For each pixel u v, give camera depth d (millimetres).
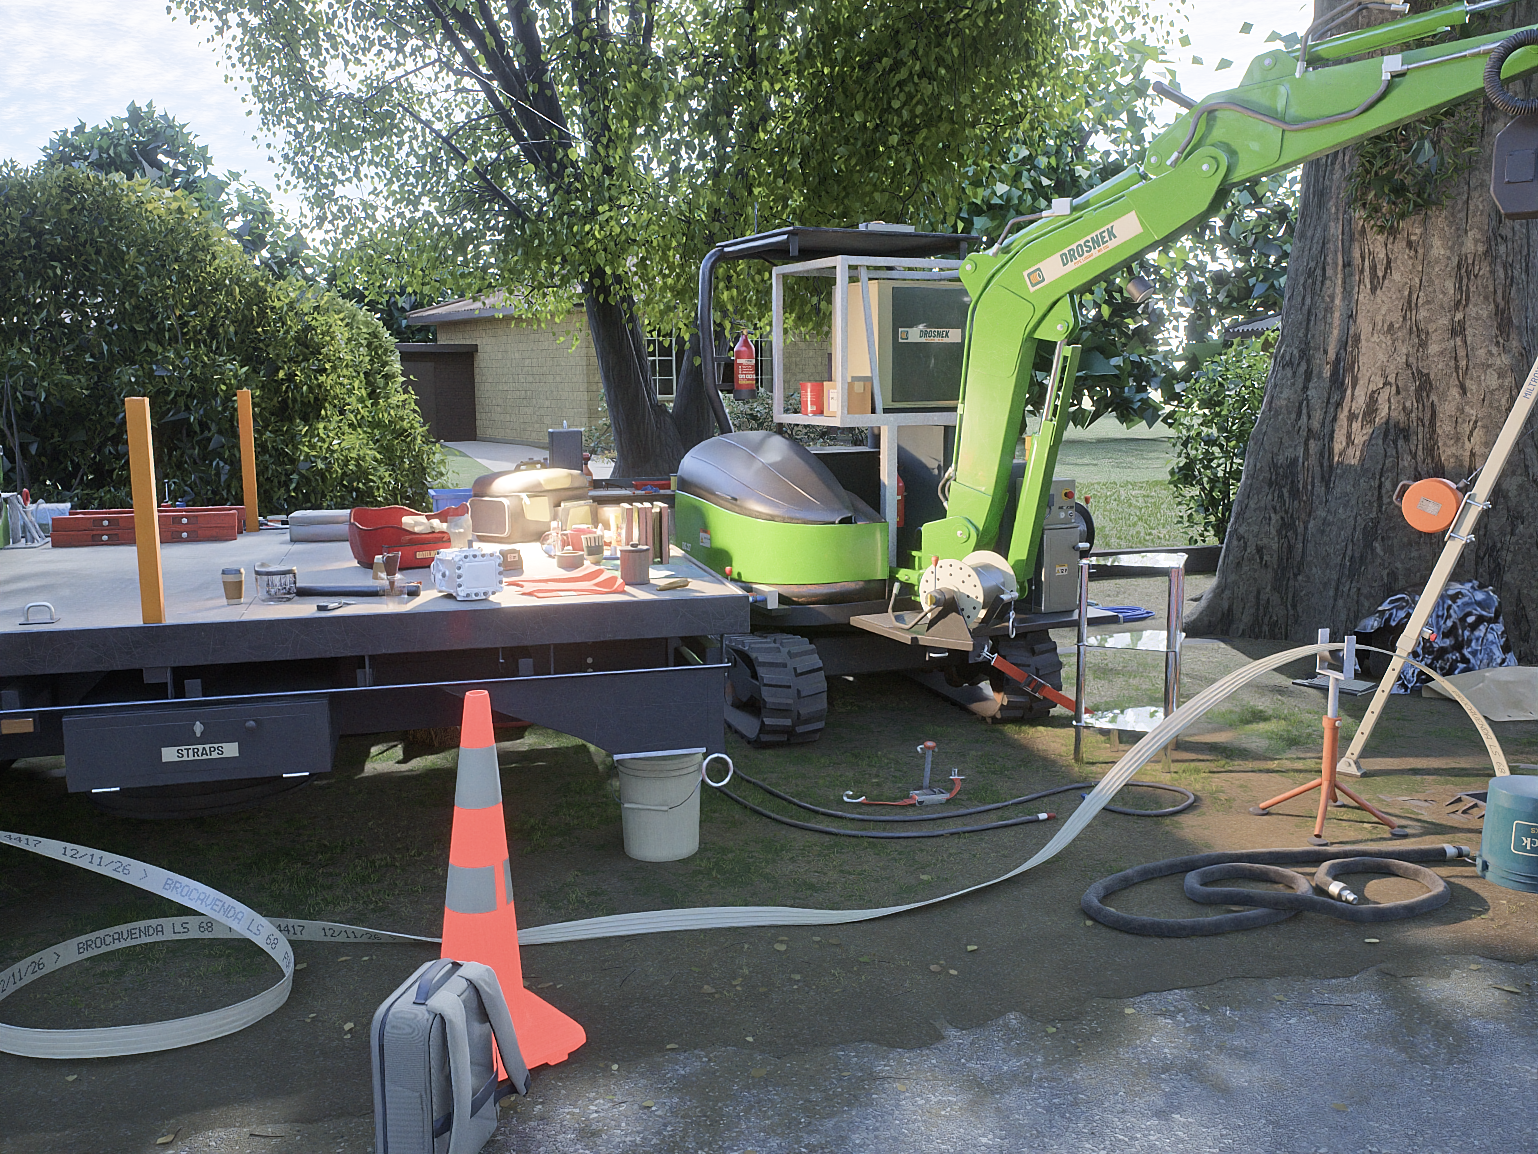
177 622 3585
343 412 10350
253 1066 3176
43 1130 2911
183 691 3905
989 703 6411
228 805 4433
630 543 4271
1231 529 8363
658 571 4503
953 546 6028
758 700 6165
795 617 6055
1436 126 7537
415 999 2625
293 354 9636
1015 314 5759
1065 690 6888
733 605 3990
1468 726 6150
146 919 4037
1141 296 5618
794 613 6052
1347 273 7885
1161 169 5352
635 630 3920
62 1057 3160
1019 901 4144
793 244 6088
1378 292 7777
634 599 3910
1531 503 7500
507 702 3918
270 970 3695
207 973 3670
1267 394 8331
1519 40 4470
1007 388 5830
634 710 4025
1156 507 15980
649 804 4463
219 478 9216
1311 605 8033
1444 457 7633
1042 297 5686
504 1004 2803
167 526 5423
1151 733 4600
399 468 10394
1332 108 4967
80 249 9691
